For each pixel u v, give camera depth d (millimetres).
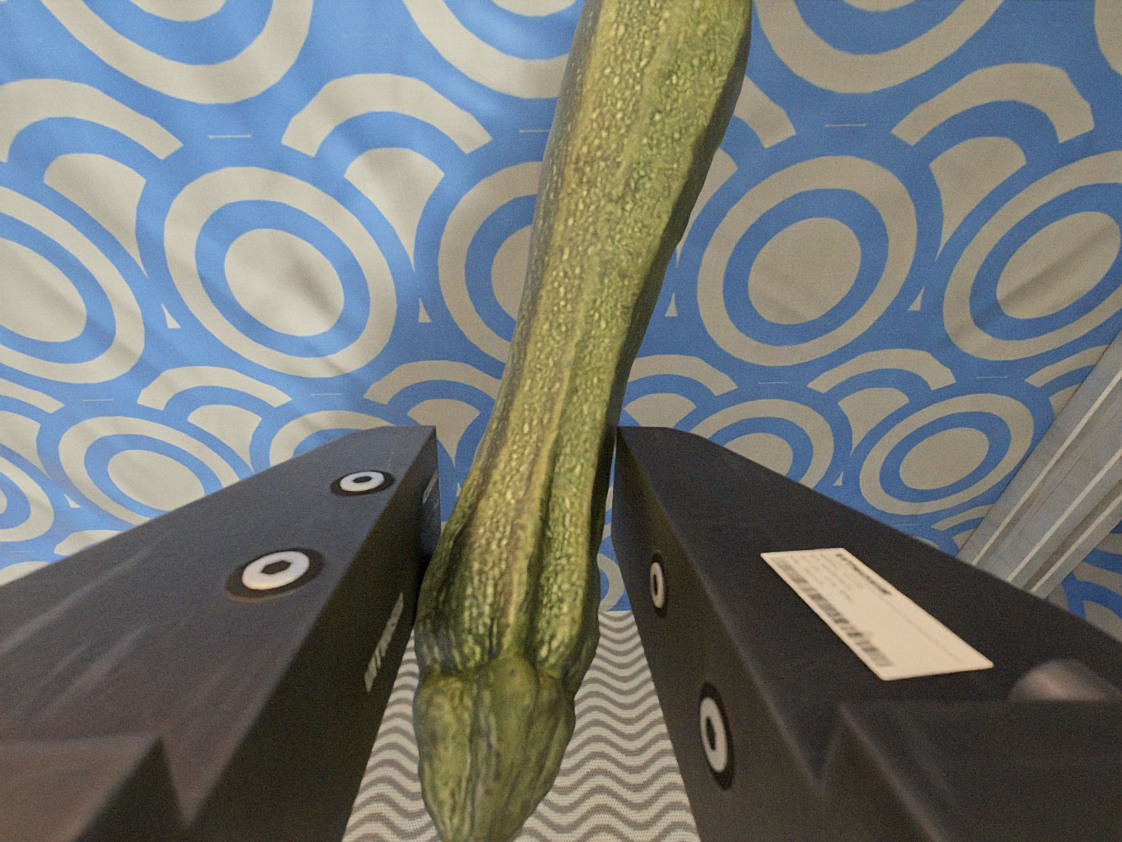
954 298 254
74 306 243
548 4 179
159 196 214
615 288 91
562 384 88
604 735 342
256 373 269
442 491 327
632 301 93
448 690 72
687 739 52
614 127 90
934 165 215
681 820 303
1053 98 201
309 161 208
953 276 246
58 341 254
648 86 89
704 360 272
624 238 91
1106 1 183
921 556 54
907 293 251
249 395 277
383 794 316
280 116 198
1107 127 208
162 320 249
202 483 316
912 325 262
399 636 68
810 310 255
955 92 199
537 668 74
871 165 215
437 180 213
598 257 90
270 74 189
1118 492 291
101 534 343
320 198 217
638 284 93
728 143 208
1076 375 285
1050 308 258
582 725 347
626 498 86
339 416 288
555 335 91
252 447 300
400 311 249
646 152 90
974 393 290
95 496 321
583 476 88
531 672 70
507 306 249
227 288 240
